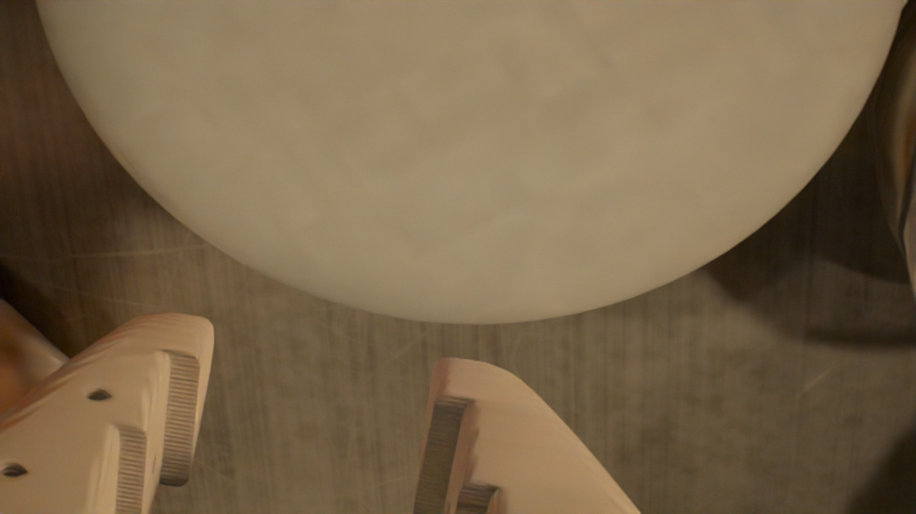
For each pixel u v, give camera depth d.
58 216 0.249
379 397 0.261
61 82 0.238
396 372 0.259
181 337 0.139
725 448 0.263
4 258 0.253
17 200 0.248
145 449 0.128
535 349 0.256
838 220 0.243
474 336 0.255
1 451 0.123
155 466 0.137
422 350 0.257
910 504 0.267
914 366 0.254
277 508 0.273
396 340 0.256
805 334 0.252
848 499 0.267
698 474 0.266
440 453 0.140
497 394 0.139
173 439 0.141
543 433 0.135
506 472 0.130
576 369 0.257
